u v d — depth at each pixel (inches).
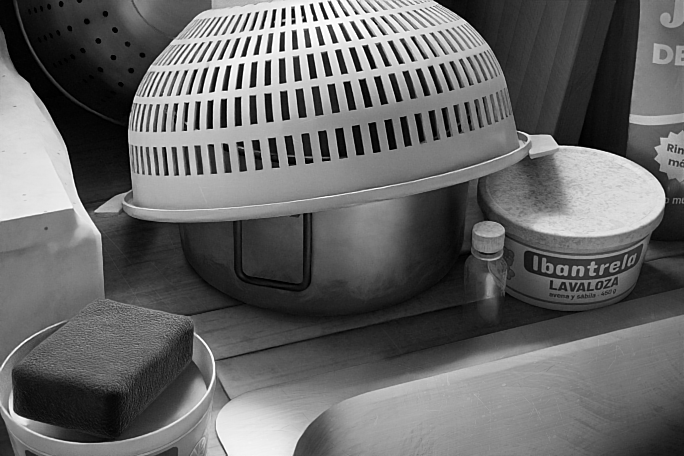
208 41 31.48
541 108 37.51
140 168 32.39
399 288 32.78
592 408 33.23
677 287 34.17
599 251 32.08
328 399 30.10
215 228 32.39
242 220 31.69
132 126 32.87
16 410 26.07
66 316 29.69
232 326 32.61
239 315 33.00
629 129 35.00
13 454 28.61
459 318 32.94
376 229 31.54
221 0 32.70
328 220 31.14
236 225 31.18
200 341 28.28
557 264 32.34
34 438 25.76
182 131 30.79
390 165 29.98
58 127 41.31
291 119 29.72
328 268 31.85
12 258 28.75
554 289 32.82
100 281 30.08
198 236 33.14
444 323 32.76
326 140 38.27
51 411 25.75
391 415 30.92
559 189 33.62
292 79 29.89
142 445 25.74
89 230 29.16
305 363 31.36
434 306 33.38
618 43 37.12
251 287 32.61
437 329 32.55
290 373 31.04
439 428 31.63
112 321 27.57
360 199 29.59
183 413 27.33
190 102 30.73
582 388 32.83
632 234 31.96
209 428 28.07
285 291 32.31
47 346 26.47
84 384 25.37
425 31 31.24
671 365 33.64
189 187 30.86
